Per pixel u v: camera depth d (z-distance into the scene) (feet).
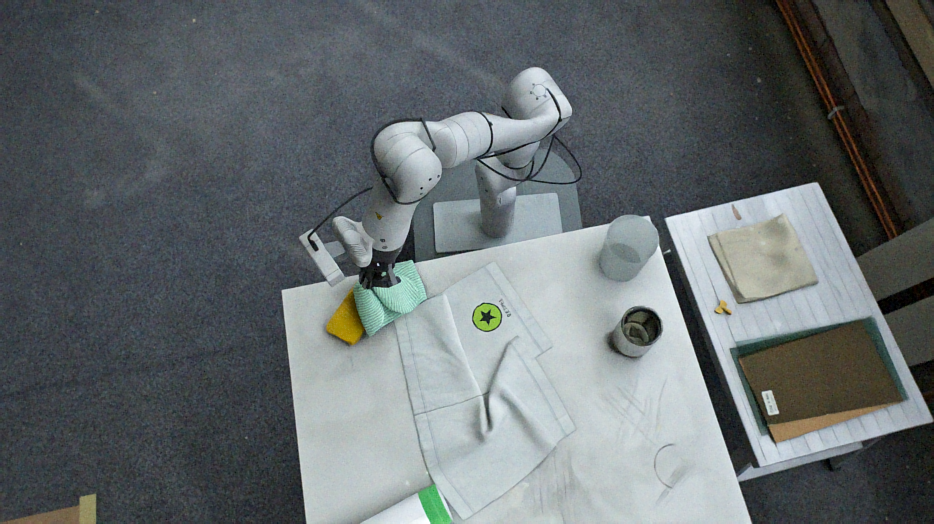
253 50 7.861
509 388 3.886
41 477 6.169
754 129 7.311
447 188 6.047
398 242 3.326
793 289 4.935
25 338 6.656
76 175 7.312
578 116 7.426
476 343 4.022
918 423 4.572
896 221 6.664
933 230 5.839
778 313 4.875
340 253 3.229
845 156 7.164
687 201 7.019
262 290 6.777
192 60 7.831
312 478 3.773
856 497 5.935
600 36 7.811
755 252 5.033
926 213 6.202
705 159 7.193
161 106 7.610
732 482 3.711
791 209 5.171
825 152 7.187
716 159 7.189
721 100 7.455
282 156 7.335
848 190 7.019
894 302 6.570
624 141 7.297
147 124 7.527
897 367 4.713
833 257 5.021
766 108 7.404
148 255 6.947
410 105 7.532
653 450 3.783
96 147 7.435
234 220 7.068
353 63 7.759
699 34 7.787
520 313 4.083
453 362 3.952
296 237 6.980
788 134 7.278
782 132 7.289
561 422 3.842
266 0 8.127
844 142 7.044
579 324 4.058
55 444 6.274
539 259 4.217
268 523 5.977
